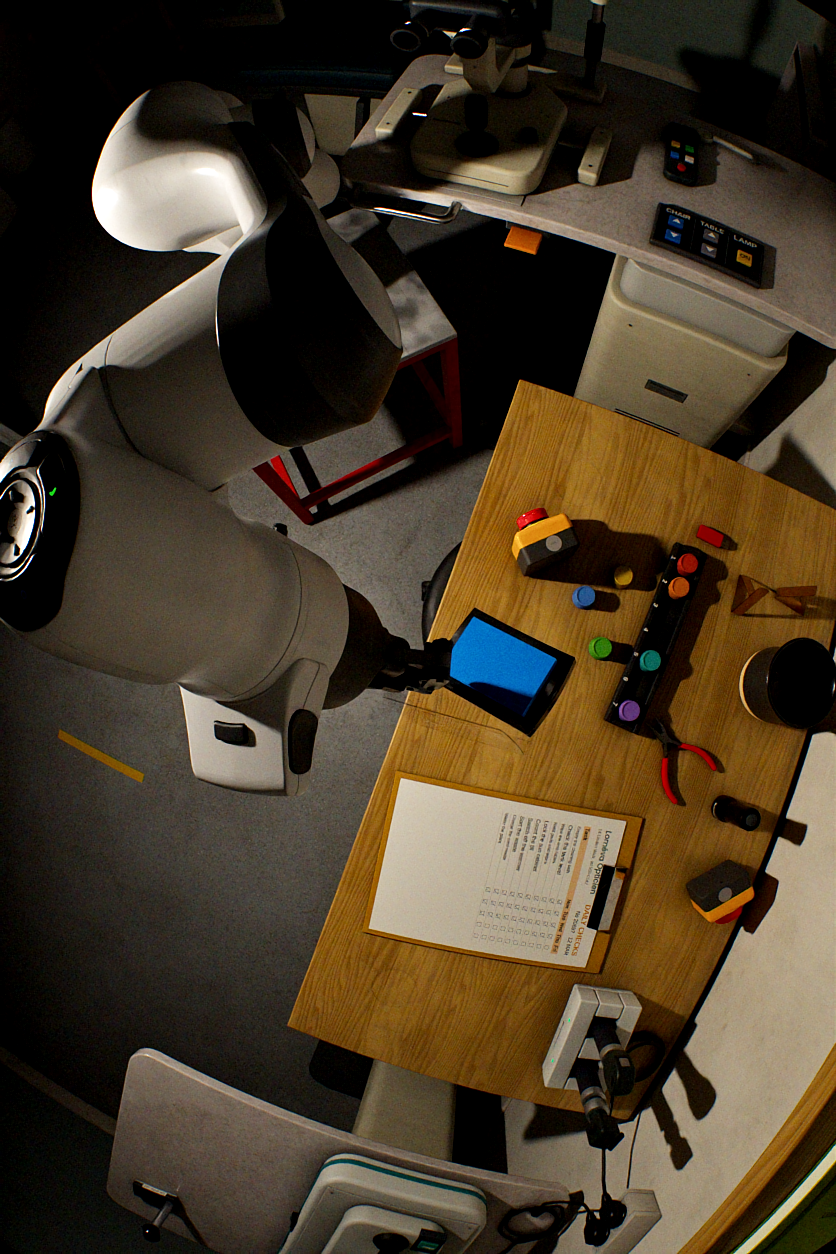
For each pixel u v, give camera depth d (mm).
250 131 292
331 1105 1509
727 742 821
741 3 1146
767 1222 223
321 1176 699
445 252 1708
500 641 531
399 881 834
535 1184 740
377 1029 820
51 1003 1598
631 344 1141
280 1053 1536
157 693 1653
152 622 229
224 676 289
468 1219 657
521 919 817
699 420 1310
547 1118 1112
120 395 249
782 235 799
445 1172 748
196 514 243
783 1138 247
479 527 874
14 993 1610
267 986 1558
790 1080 494
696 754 823
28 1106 1382
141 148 310
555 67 1771
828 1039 475
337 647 335
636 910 809
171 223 349
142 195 324
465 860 831
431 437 1518
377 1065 1304
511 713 510
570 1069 734
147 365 243
